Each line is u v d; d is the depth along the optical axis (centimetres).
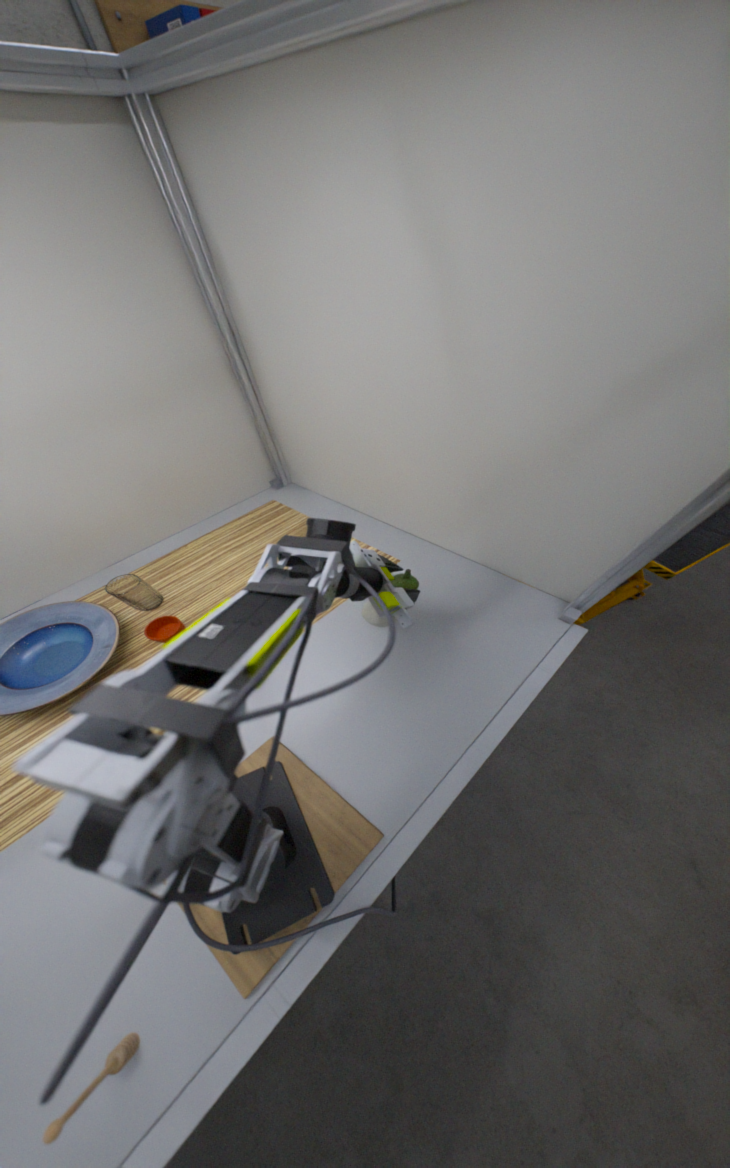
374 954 86.6
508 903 91.6
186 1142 70.6
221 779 23.1
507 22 26.1
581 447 46.9
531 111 28.5
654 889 92.1
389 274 44.5
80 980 40.6
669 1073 73.4
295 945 41.7
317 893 43.2
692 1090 71.9
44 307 51.9
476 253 37.7
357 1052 76.9
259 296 59.7
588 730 118.9
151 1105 34.8
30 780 54.9
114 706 20.0
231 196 49.1
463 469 62.2
